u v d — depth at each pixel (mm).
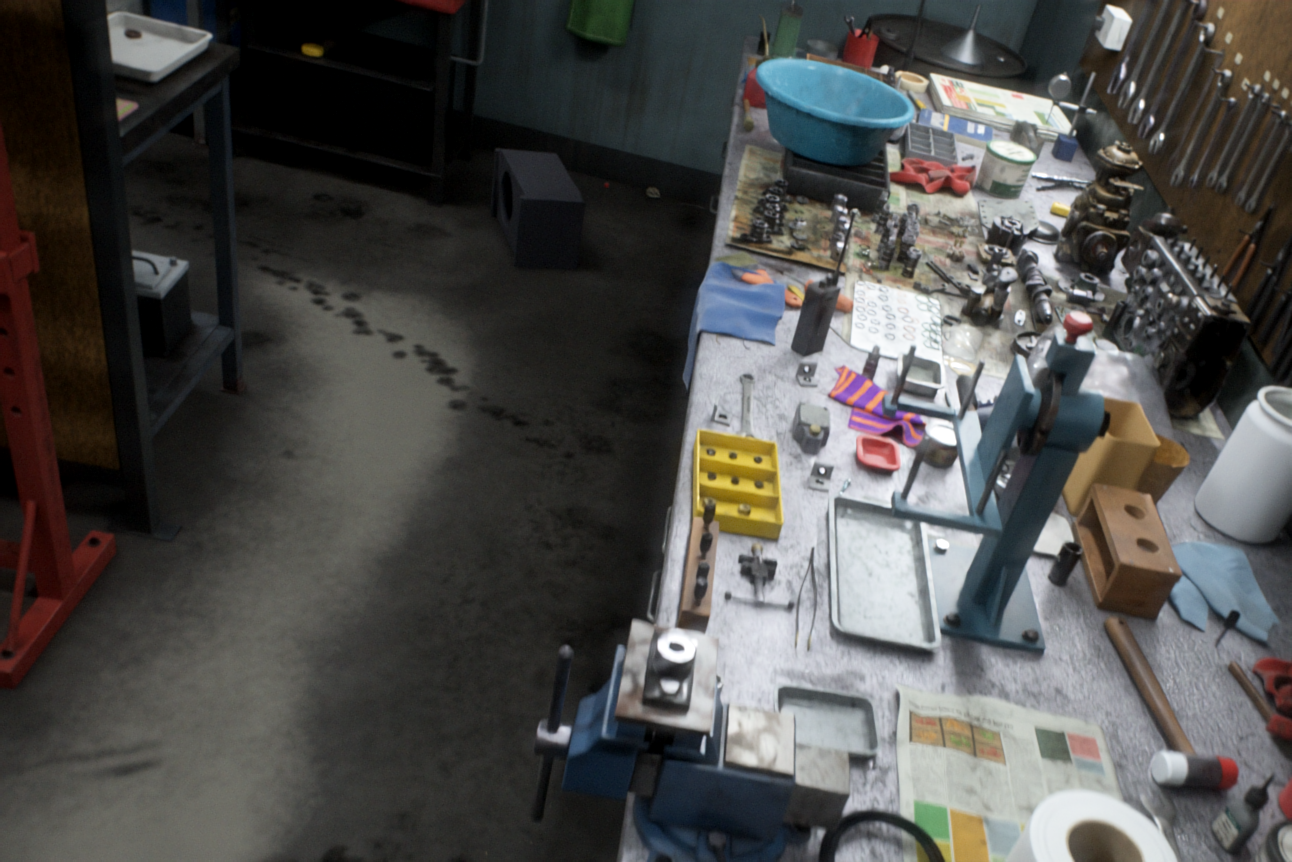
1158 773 1437
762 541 1648
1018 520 1535
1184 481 2048
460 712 2482
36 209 2212
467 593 2768
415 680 2524
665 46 4537
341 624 2604
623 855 1191
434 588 2757
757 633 1493
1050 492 1506
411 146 4242
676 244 4535
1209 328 2181
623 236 4482
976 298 2349
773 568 1574
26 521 2253
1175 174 2662
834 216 2598
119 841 2085
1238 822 1357
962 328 2334
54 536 2320
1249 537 1920
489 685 2558
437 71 4032
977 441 1570
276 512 2841
